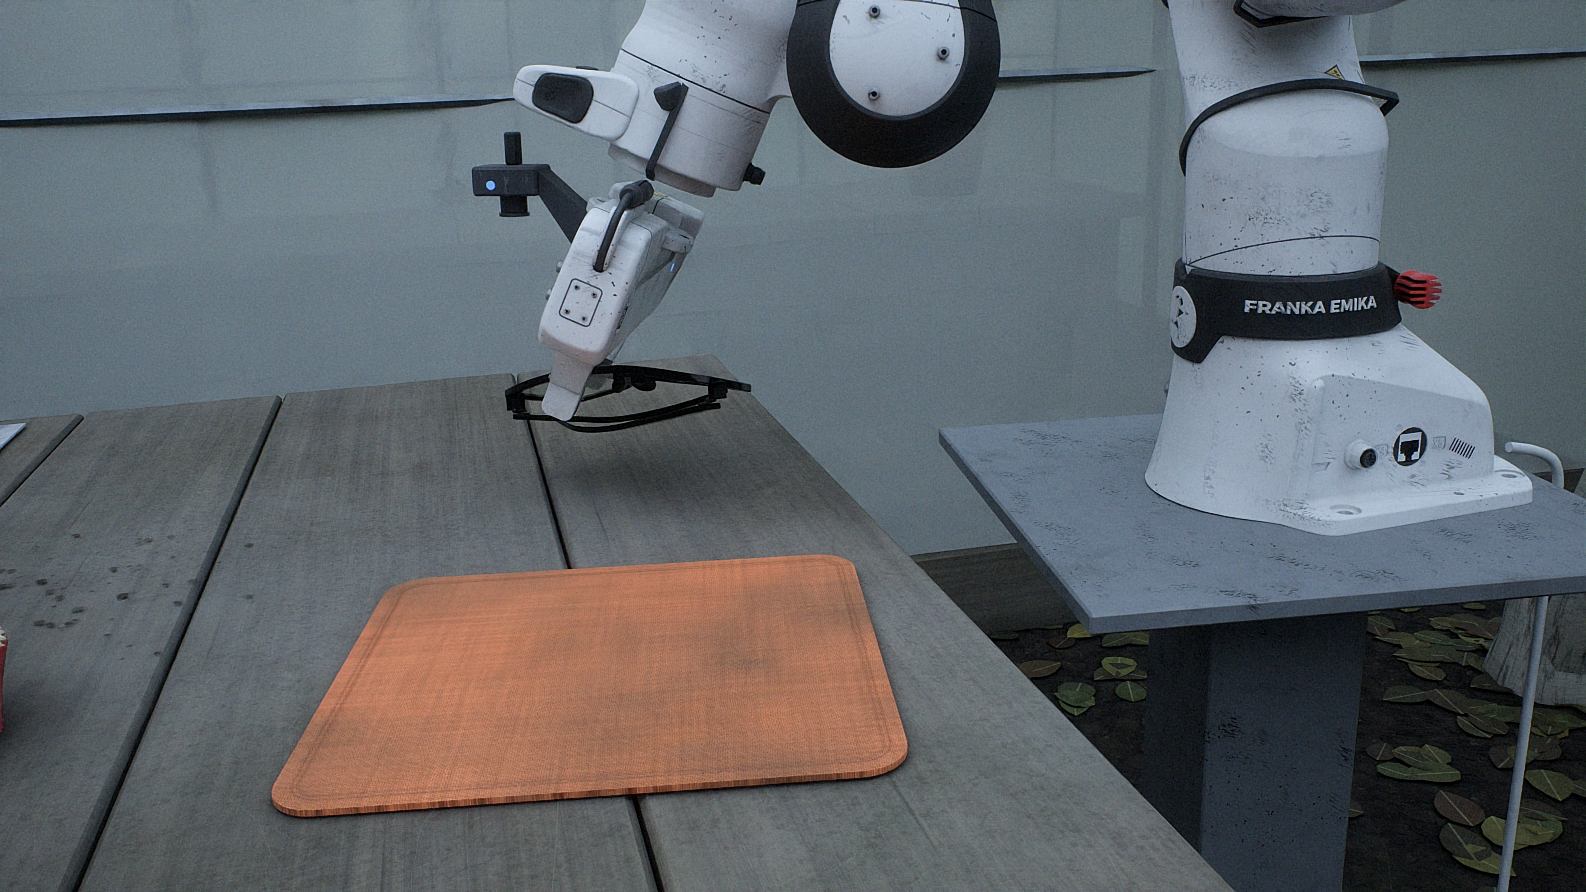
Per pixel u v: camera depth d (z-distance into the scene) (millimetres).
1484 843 1657
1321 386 737
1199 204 766
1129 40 2084
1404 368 760
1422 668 2117
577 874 409
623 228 651
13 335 1770
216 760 484
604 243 643
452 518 730
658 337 1998
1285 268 738
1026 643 2261
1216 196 751
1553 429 2515
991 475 864
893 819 433
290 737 499
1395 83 2241
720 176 707
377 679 535
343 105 1797
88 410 1824
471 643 565
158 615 615
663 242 718
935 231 2092
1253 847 847
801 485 765
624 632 570
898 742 472
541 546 683
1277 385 749
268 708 522
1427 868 1621
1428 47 2244
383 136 1835
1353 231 736
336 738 489
